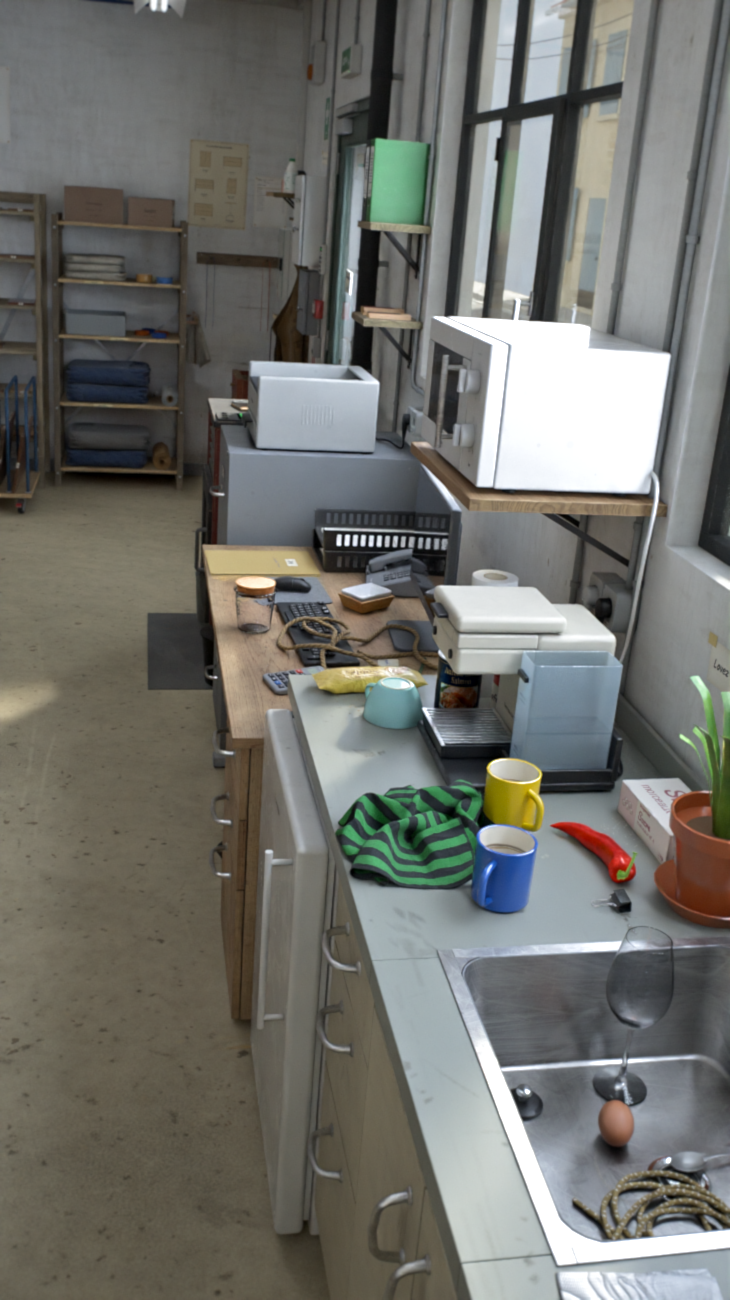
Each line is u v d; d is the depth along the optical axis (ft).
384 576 11.014
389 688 6.879
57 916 9.912
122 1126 7.738
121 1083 8.114
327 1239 6.267
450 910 5.139
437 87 11.906
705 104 6.179
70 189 21.980
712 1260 3.469
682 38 6.538
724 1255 3.489
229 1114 7.915
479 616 6.099
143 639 16.121
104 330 23.030
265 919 6.175
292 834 6.110
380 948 4.838
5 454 21.880
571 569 8.241
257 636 9.643
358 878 5.319
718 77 6.033
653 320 6.923
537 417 6.455
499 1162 3.783
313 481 12.160
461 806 5.696
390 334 12.945
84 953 9.462
